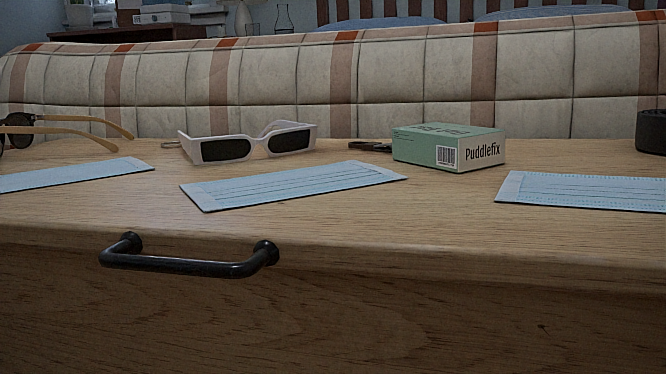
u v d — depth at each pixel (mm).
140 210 399
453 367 335
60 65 886
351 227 335
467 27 706
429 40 704
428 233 317
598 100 636
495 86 670
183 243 347
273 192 426
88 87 862
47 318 436
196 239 343
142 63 837
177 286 387
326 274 347
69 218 387
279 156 589
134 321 408
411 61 703
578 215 337
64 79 876
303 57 754
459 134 468
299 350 368
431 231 320
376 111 721
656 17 633
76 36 2962
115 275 403
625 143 566
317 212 371
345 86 731
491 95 672
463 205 370
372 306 342
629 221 321
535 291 308
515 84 663
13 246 428
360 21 2206
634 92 623
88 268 409
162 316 398
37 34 3012
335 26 2225
